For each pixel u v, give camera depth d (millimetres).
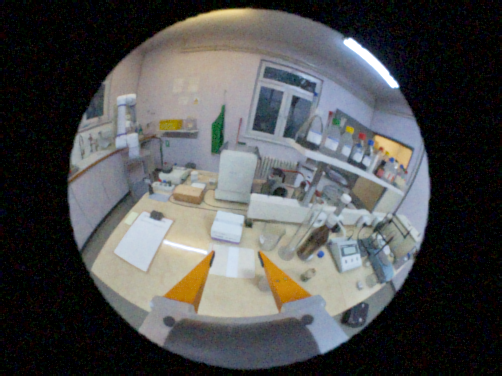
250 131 2126
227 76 1542
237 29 863
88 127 649
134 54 715
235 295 345
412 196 842
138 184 1531
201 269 100
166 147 2183
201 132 2072
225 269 429
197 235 536
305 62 1284
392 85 590
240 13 480
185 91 1630
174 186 778
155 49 949
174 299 53
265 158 2187
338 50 753
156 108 1725
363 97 1470
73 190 430
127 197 1539
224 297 331
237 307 306
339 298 323
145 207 580
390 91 792
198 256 450
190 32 801
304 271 458
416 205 738
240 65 1432
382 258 411
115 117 1174
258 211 601
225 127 2041
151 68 1209
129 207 1396
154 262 360
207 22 623
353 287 357
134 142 1157
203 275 91
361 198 947
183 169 925
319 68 1306
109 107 943
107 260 250
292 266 479
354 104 1611
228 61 1379
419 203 678
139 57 883
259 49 1214
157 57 1090
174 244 462
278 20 557
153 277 308
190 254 447
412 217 787
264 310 306
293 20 490
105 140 1129
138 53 781
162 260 382
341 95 1569
